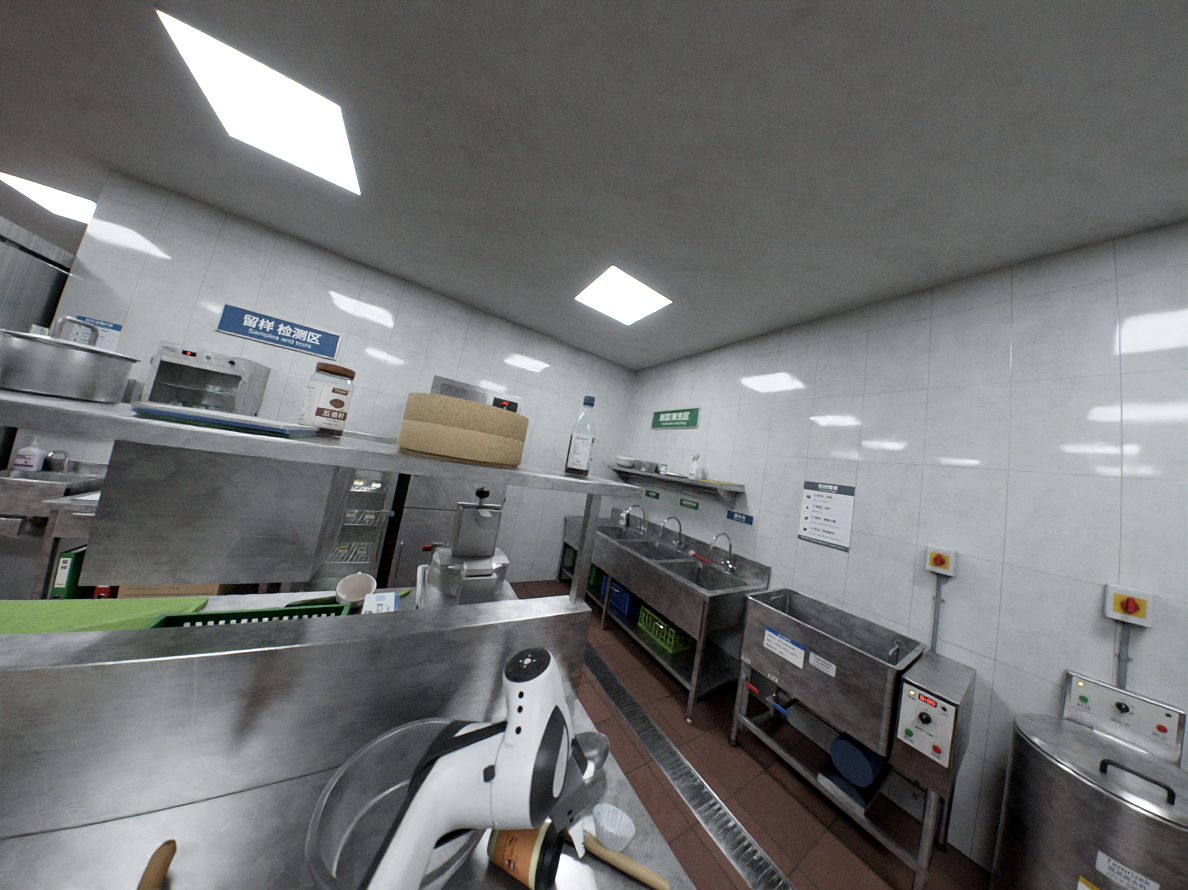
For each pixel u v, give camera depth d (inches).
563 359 140.18
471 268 92.33
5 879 11.84
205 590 67.07
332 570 93.05
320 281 93.12
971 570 54.48
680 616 76.71
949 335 63.04
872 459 70.66
